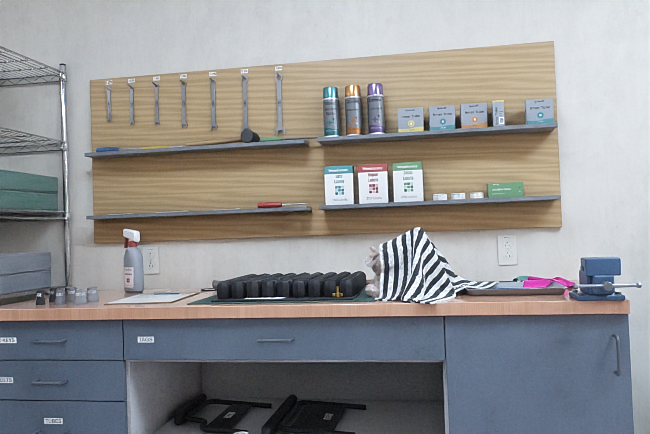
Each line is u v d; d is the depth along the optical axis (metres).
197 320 1.966
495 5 2.444
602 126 2.368
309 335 1.903
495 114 2.318
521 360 1.793
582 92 2.382
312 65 2.550
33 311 2.050
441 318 1.834
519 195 2.314
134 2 2.711
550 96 2.385
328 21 2.560
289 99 2.565
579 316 1.767
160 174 2.659
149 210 2.665
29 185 2.520
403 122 2.405
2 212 2.516
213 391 2.614
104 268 2.717
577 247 2.377
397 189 2.403
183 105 2.637
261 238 2.596
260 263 2.595
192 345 1.968
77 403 2.034
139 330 2.000
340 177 2.442
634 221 2.343
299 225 2.550
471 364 1.818
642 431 2.327
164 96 2.661
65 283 2.717
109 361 2.017
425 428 2.111
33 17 2.796
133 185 2.680
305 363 2.547
